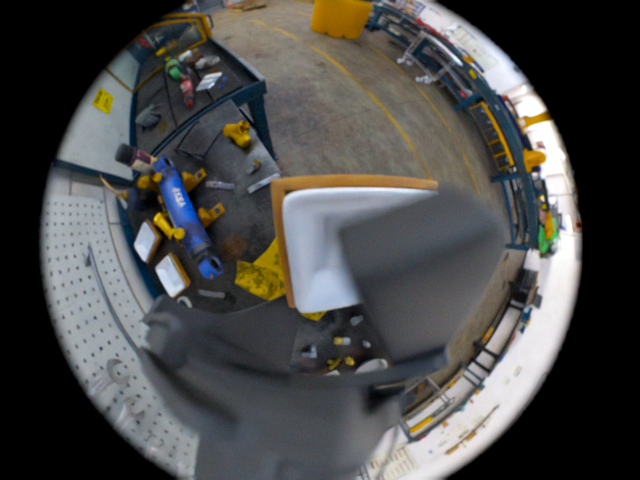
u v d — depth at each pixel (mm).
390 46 1258
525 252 2352
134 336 217
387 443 1428
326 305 111
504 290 2041
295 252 84
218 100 444
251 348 78
